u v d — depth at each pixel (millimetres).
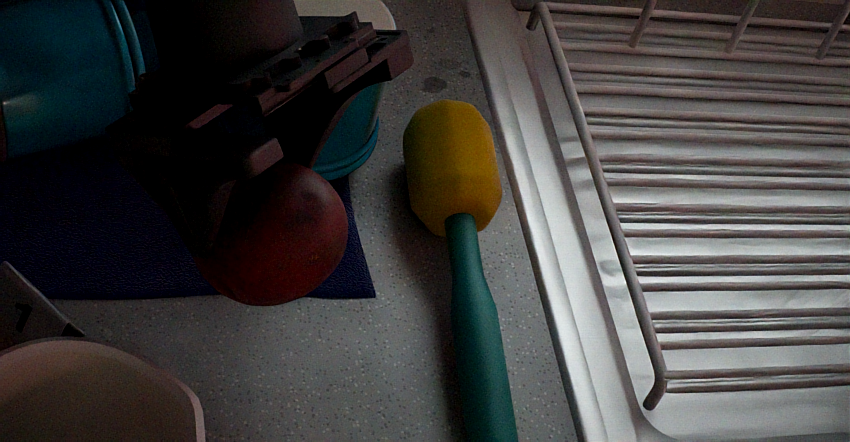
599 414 771
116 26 772
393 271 818
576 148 936
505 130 921
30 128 759
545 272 839
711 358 828
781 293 880
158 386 644
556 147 927
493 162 839
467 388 741
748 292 874
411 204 830
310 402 738
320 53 615
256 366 747
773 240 914
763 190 948
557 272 842
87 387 662
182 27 610
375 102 808
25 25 759
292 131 701
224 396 728
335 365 760
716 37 1008
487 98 945
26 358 637
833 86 1053
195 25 604
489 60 969
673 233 850
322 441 722
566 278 841
